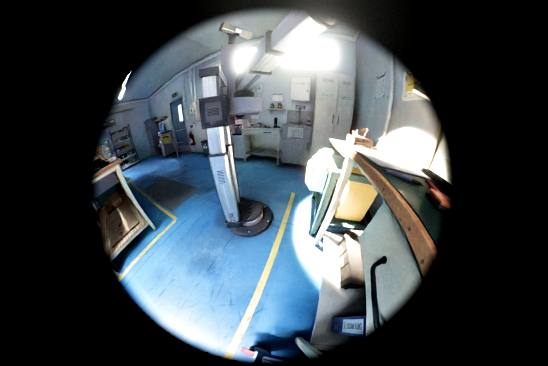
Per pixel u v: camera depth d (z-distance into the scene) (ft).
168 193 4.911
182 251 2.555
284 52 0.657
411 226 0.292
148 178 6.459
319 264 2.475
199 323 1.128
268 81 6.183
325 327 0.920
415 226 0.268
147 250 2.229
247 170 7.180
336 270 1.795
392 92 1.809
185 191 5.117
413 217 0.295
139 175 7.040
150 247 2.351
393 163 0.907
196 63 5.965
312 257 2.666
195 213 3.924
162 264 2.046
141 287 1.263
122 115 6.757
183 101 8.598
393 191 0.476
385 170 0.696
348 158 1.607
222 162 2.174
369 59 2.393
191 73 6.727
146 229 2.873
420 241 0.218
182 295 1.552
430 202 0.347
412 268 0.218
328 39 3.378
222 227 3.492
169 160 9.949
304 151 6.705
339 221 2.861
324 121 5.475
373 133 3.434
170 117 10.168
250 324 1.313
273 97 6.739
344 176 1.775
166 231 3.022
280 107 6.676
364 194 2.320
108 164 1.413
